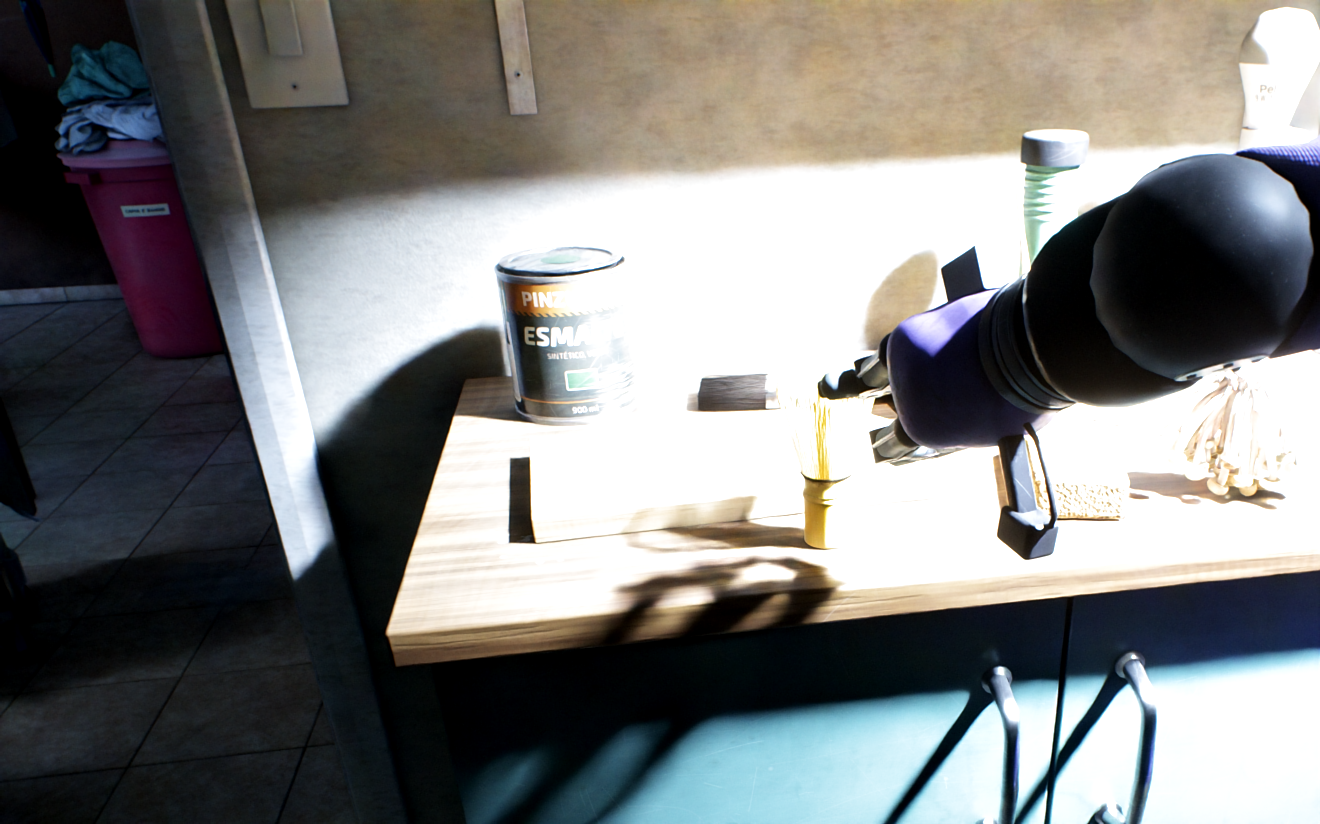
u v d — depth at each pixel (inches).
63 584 100.48
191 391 148.89
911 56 37.81
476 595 25.80
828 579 26.16
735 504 28.82
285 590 98.66
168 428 136.27
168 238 153.73
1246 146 35.76
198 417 139.63
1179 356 14.97
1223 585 28.66
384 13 34.57
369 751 46.43
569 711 27.07
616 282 34.58
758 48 36.87
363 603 43.95
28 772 76.13
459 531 28.86
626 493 29.04
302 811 71.95
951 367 18.96
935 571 26.41
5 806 72.98
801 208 39.59
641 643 26.50
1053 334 17.06
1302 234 14.35
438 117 36.21
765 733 28.40
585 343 34.54
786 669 27.57
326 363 39.31
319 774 75.32
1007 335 17.77
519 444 34.29
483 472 32.36
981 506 29.61
